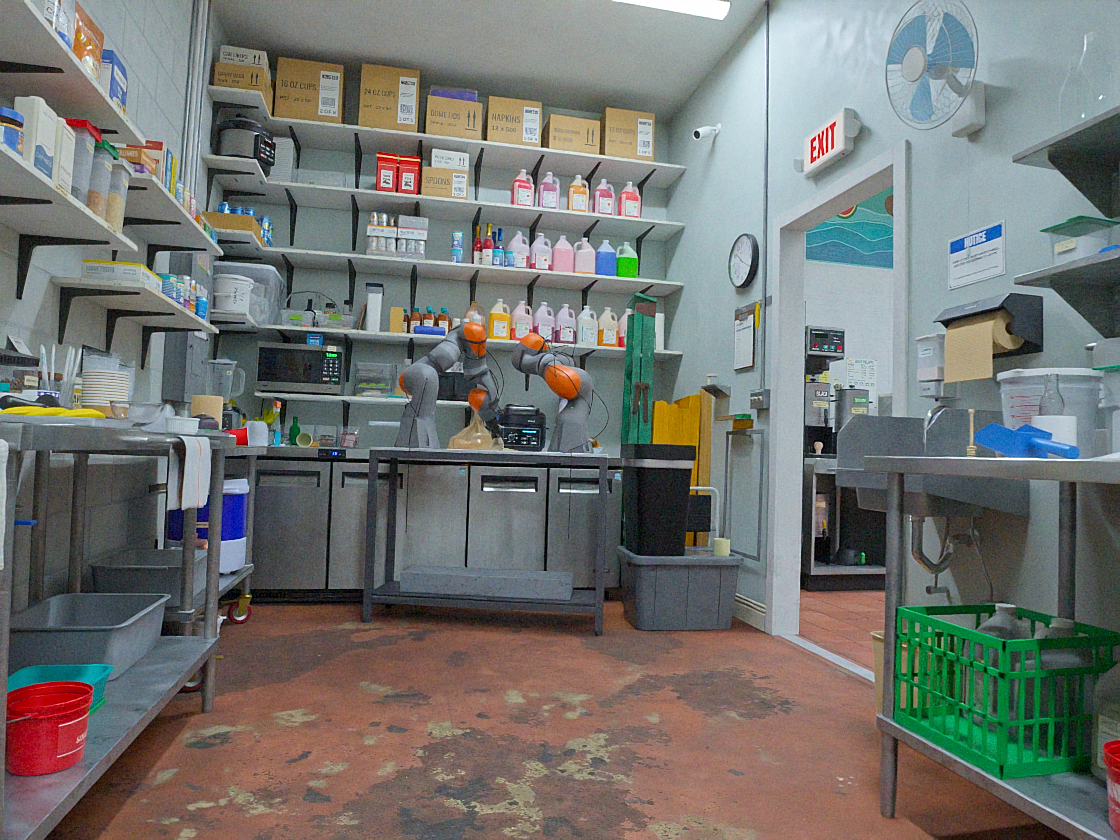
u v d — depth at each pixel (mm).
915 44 2387
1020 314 2077
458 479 4080
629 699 2554
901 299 2702
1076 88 2001
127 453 2345
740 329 4018
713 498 4315
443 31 4238
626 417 4654
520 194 4733
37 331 2273
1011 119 2230
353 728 2200
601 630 3440
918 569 2574
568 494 4216
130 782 1777
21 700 1379
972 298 2373
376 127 4511
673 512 3604
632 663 3001
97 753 1407
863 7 3010
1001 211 2262
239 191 4485
